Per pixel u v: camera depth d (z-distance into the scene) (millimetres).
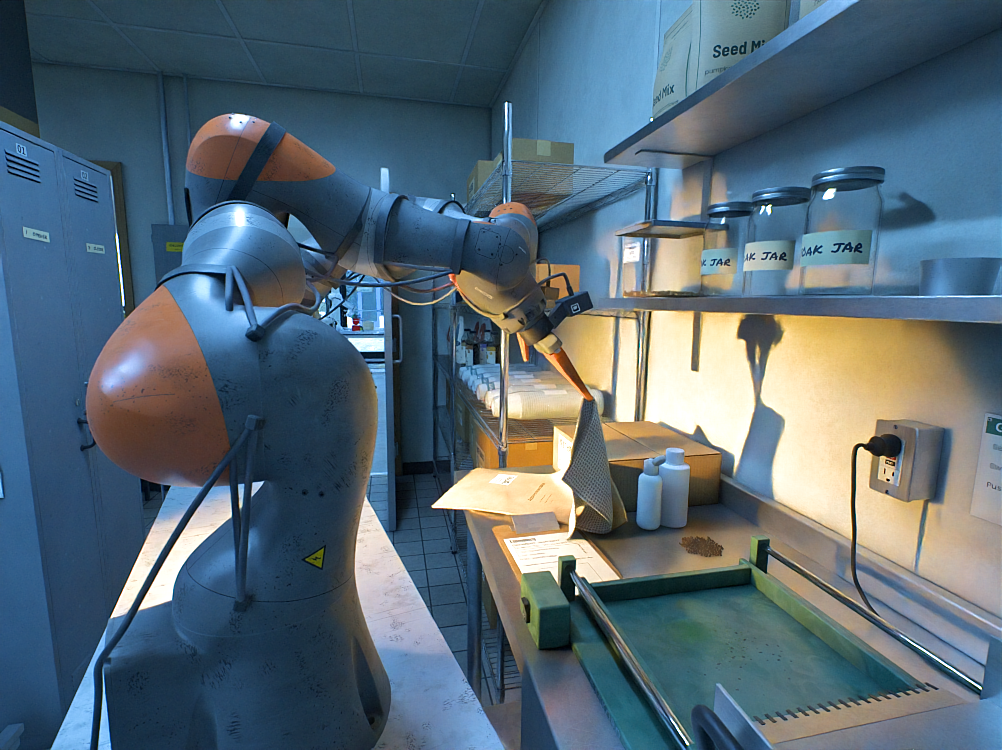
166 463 414
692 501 1126
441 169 3665
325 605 487
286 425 439
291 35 2718
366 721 514
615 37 1684
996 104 638
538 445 1965
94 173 1740
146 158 3251
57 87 3095
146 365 407
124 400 396
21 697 1480
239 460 434
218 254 536
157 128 3241
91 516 1681
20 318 1377
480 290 839
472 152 3696
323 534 478
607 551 921
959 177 681
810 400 931
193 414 404
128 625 424
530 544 934
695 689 578
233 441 422
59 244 1547
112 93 3161
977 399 665
